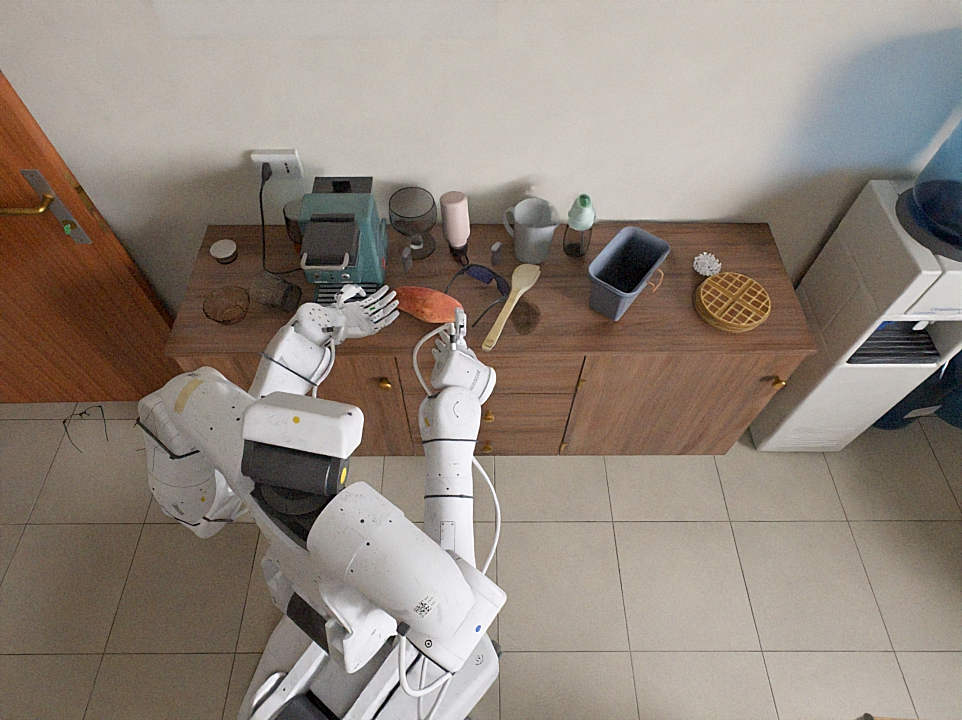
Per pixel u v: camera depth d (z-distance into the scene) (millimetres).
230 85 1396
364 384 1623
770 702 1751
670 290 1586
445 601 654
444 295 1476
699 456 2184
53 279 1725
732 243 1680
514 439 1907
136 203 1692
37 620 1881
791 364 1546
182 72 1369
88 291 1772
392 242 1686
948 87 1406
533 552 1993
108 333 1945
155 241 1816
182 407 778
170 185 1639
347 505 693
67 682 1785
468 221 1580
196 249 1845
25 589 1932
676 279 1607
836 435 2051
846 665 1805
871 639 1844
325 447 680
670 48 1326
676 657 1817
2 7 1251
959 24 1286
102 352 2034
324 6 1250
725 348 1482
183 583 1941
